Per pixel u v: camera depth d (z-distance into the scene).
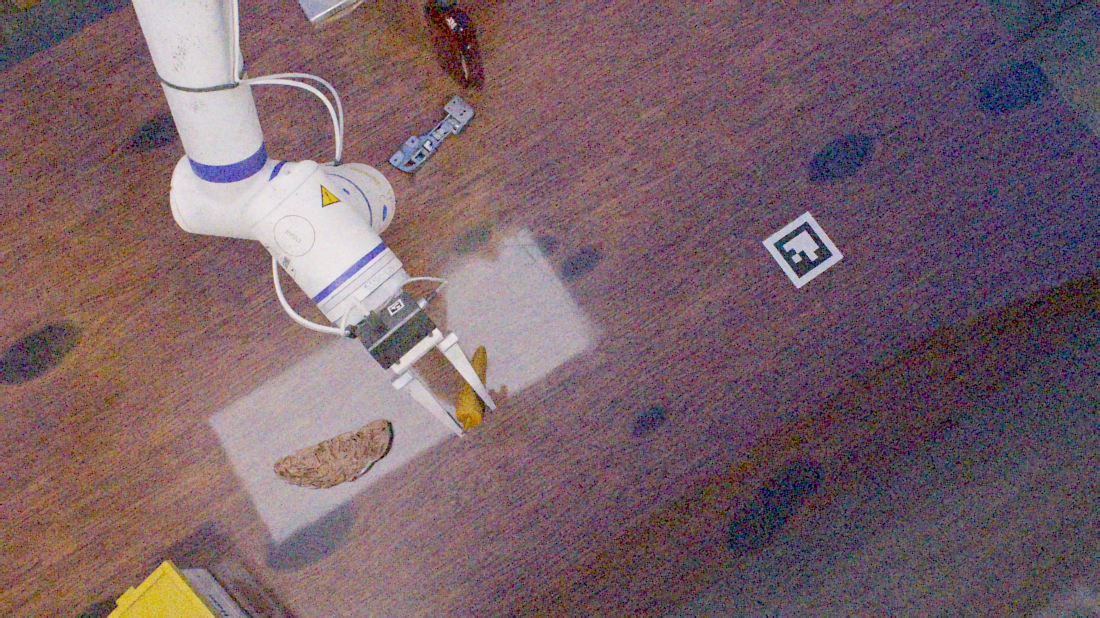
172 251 1.262
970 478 0.898
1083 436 0.805
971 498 0.836
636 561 1.160
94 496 1.182
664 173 1.286
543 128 1.304
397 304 0.798
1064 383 1.022
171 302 1.244
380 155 1.295
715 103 1.312
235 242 1.264
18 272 1.255
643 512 1.174
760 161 1.290
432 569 1.158
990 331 1.230
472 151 1.296
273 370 1.221
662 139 1.299
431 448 1.195
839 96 1.314
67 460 1.193
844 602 0.780
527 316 1.237
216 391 1.214
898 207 1.273
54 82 1.324
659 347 1.226
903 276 1.249
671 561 1.160
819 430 1.199
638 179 1.284
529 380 1.216
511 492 1.181
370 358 1.224
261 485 1.185
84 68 1.329
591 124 1.305
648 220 1.270
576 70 1.325
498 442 1.197
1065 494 0.700
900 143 1.296
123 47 1.337
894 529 0.894
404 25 1.344
